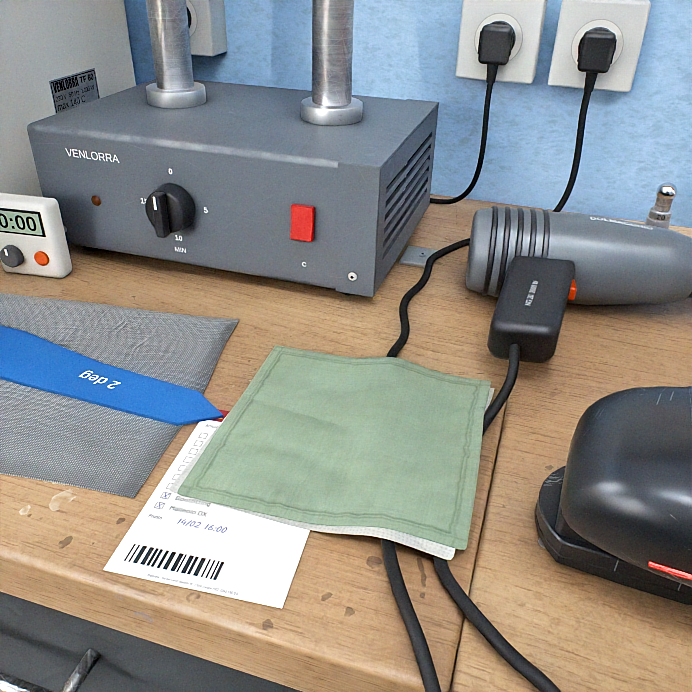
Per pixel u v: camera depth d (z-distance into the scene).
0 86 0.653
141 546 0.373
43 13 0.688
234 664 0.351
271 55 0.837
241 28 0.831
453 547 0.366
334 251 0.585
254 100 0.712
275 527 0.386
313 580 0.357
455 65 0.777
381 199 0.557
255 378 0.507
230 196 0.589
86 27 0.752
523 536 0.386
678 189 0.771
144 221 0.631
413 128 0.632
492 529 0.390
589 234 0.569
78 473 0.419
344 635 0.330
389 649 0.325
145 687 0.462
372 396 0.481
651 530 0.304
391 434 0.446
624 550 0.317
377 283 0.602
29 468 0.422
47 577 0.365
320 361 0.528
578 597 0.352
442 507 0.390
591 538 0.328
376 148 0.575
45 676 0.504
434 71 0.787
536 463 0.438
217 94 0.731
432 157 0.750
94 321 0.573
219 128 0.617
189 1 0.791
